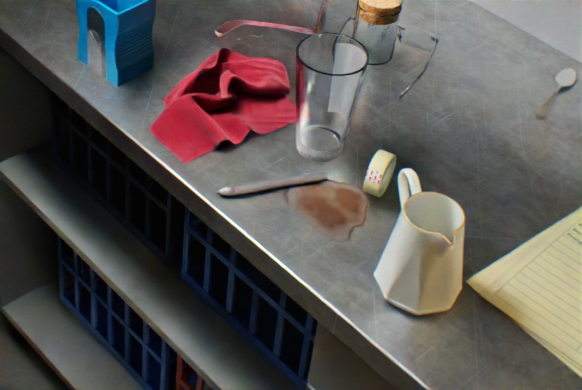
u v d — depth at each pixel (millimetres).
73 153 1903
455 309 1203
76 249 1821
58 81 1509
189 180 1349
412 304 1185
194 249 1807
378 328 1177
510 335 1177
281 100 1482
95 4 1443
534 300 1213
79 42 1514
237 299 1731
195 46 1575
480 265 1257
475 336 1174
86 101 1467
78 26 1601
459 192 1354
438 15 1667
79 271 2085
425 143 1425
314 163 1385
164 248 1784
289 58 1561
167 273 1776
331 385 1303
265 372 1628
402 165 1389
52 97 1883
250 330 1653
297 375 1595
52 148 2006
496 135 1445
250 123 1435
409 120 1462
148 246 1810
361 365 1239
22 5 1638
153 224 1854
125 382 2053
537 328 1182
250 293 1742
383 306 1202
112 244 1821
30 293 2215
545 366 1146
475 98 1506
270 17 1642
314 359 1311
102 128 1460
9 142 1961
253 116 1452
